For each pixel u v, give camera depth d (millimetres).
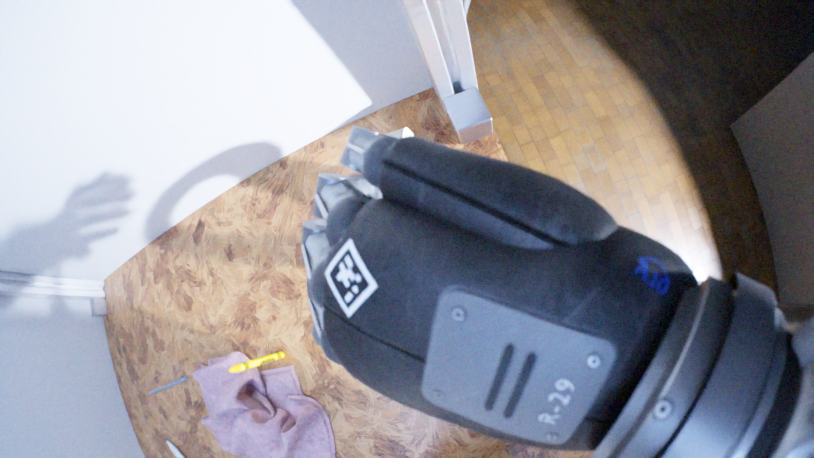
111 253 418
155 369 424
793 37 612
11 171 130
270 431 305
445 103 302
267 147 352
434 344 73
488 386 67
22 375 214
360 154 97
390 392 89
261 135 326
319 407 329
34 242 246
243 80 238
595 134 1034
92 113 169
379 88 321
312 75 268
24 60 71
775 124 540
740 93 830
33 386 232
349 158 115
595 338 55
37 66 86
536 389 61
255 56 218
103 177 248
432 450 296
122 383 461
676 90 946
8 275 237
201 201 406
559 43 1105
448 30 213
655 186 952
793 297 571
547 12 1132
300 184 375
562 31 1106
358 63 273
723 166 860
